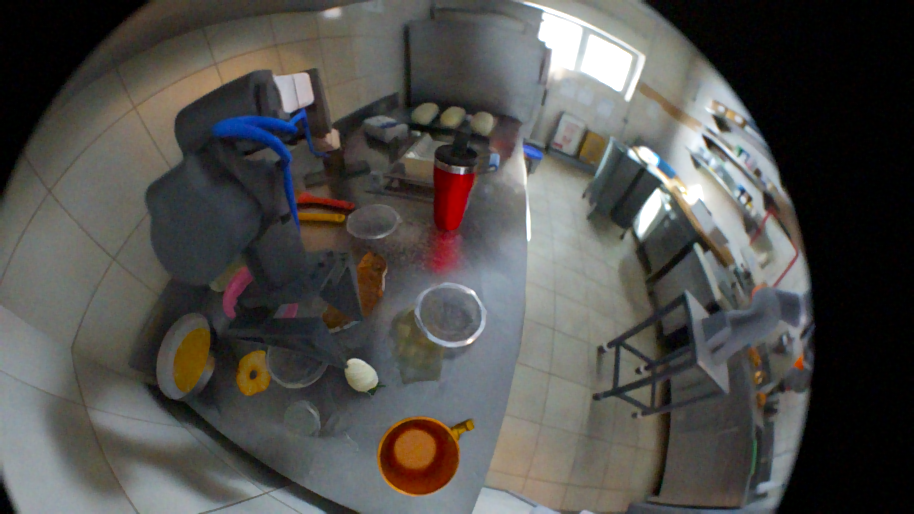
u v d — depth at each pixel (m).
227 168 0.093
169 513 0.103
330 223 0.491
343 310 0.285
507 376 0.346
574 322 1.309
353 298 0.270
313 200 0.513
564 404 1.118
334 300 0.276
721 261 0.601
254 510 0.199
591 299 1.373
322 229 0.485
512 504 0.685
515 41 0.394
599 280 1.439
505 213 0.491
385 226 0.477
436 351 0.367
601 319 1.308
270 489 0.275
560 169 2.151
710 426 0.453
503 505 0.648
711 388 0.525
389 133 0.625
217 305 0.424
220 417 0.333
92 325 0.184
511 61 0.515
